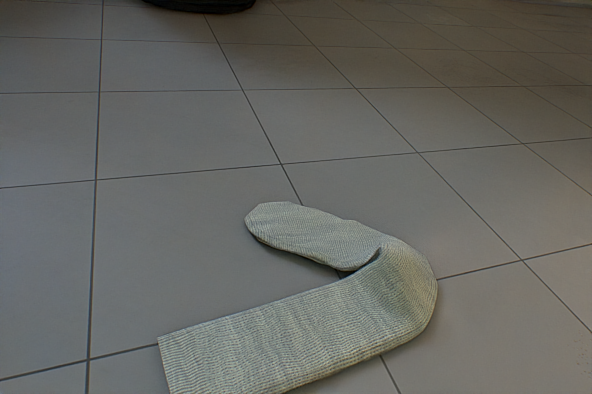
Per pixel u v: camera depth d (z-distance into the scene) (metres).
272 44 0.804
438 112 0.671
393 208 0.449
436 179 0.509
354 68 0.770
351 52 0.840
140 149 0.463
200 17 0.867
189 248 0.359
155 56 0.672
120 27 0.750
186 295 0.321
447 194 0.487
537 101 0.784
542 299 0.376
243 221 0.396
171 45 0.720
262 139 0.520
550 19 1.465
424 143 0.579
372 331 0.311
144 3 0.883
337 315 0.318
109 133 0.478
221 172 0.452
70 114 0.497
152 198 0.402
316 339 0.299
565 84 0.894
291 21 0.947
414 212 0.450
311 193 0.448
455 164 0.546
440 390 0.291
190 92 0.591
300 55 0.780
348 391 0.280
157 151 0.465
